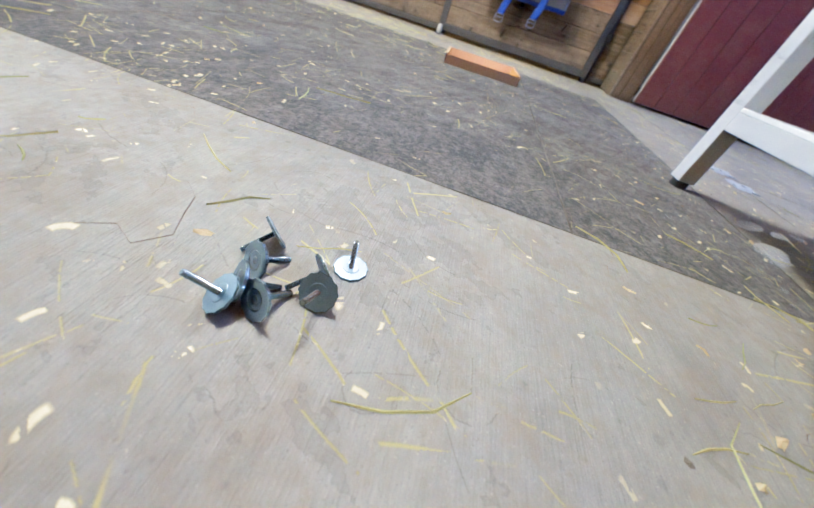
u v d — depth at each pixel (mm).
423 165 598
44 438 181
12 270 250
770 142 697
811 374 418
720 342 420
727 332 441
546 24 2434
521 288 398
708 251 640
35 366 206
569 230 551
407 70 1209
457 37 2760
